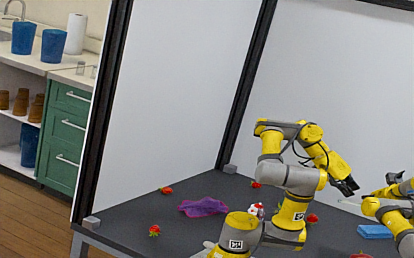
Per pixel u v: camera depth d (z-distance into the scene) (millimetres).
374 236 2254
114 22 1759
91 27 3833
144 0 1841
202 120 2424
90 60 3618
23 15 3974
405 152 2274
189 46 2130
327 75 2354
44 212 3412
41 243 3099
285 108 2480
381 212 1634
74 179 3393
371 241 2233
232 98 2533
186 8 2020
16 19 4010
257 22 2402
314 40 2345
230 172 2645
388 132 2288
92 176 1960
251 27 2398
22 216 3333
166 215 2196
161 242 2009
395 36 2187
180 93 2218
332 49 2318
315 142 1959
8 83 3740
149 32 1927
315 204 2475
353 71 2298
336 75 2336
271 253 2045
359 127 2341
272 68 2464
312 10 2319
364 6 2216
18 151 3907
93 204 2106
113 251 1997
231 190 2487
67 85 3236
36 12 4050
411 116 2229
